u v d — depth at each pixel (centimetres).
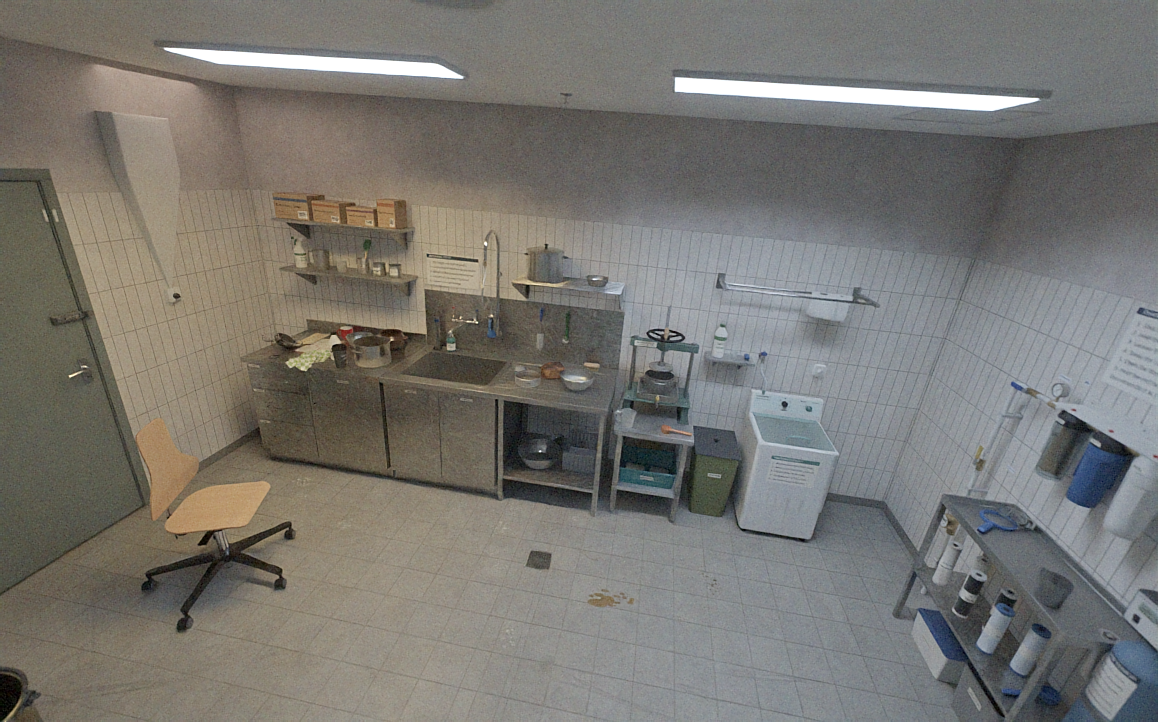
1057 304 236.7
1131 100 165.4
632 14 120.2
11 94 227.4
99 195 267.9
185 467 256.8
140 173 277.4
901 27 113.6
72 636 230.4
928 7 100.5
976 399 285.1
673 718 216.8
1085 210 227.9
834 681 239.2
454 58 188.5
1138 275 198.7
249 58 211.9
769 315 335.8
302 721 203.9
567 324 356.4
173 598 253.7
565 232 337.7
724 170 307.6
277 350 351.5
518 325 368.0
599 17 124.6
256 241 375.6
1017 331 260.3
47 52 238.2
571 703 219.4
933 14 104.1
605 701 221.5
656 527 334.6
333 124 336.6
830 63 150.2
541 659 238.0
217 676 218.4
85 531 283.1
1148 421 187.4
